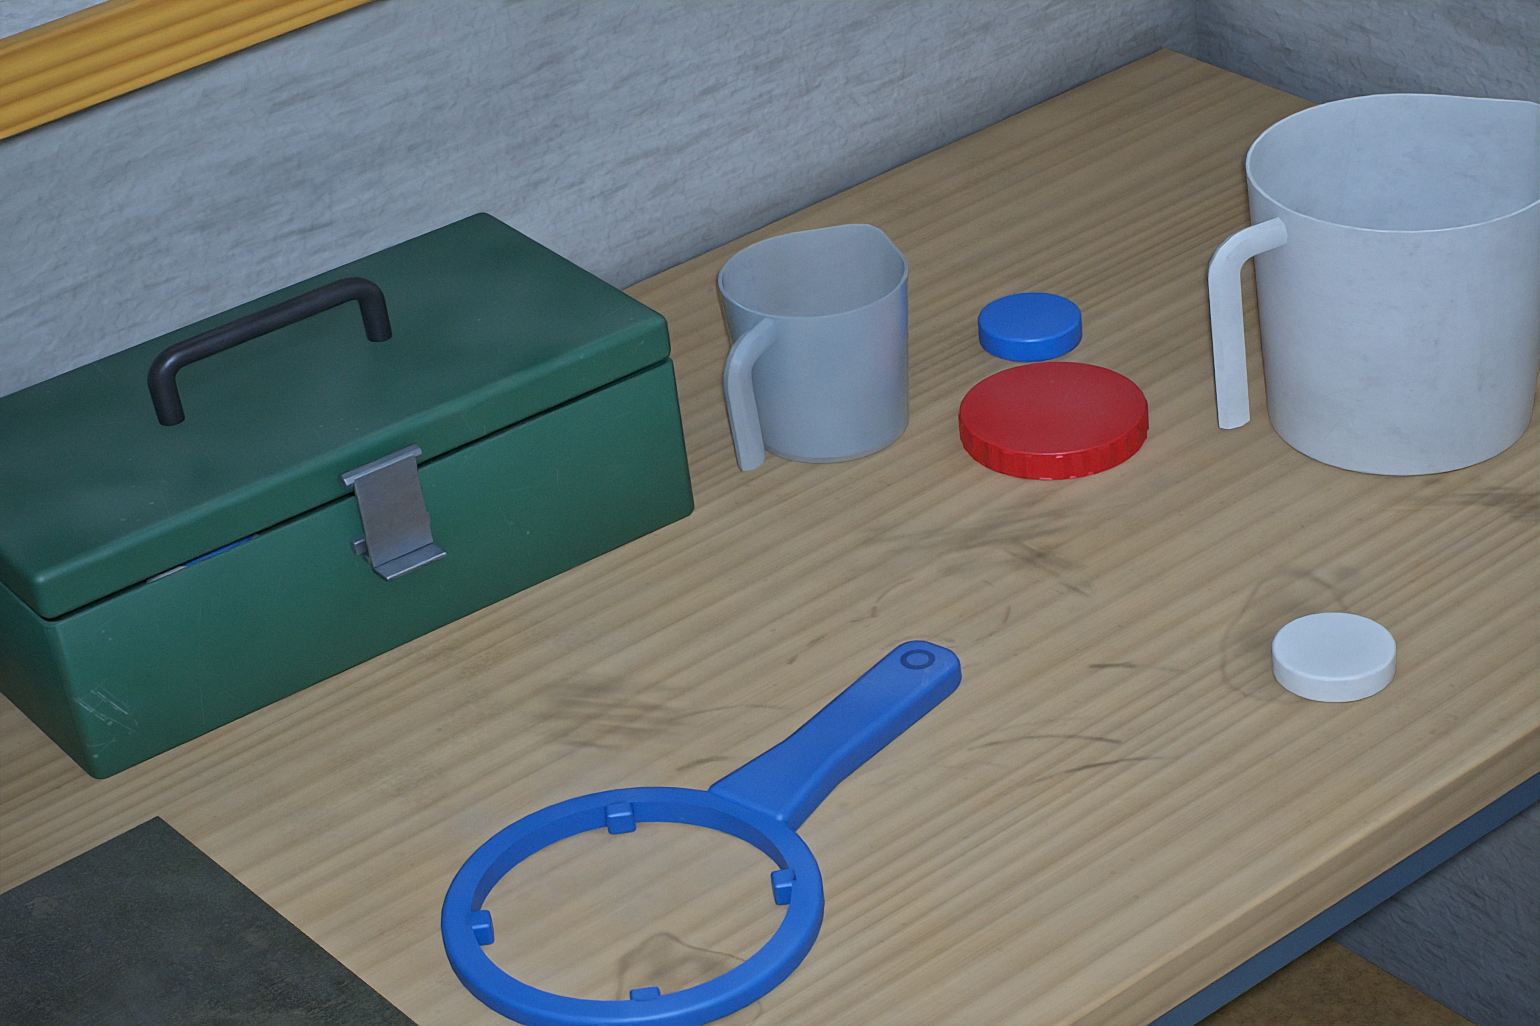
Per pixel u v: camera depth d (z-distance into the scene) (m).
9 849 1.427
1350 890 1.376
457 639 1.534
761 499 1.615
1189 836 1.370
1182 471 1.606
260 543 1.451
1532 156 1.593
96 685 1.433
